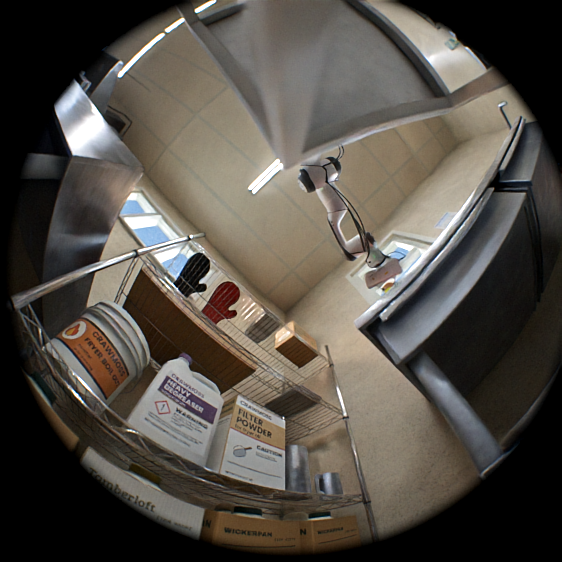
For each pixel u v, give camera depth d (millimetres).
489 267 244
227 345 670
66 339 210
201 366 666
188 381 394
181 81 1664
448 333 293
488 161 1079
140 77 1511
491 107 920
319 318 1807
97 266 338
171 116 1833
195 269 981
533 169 182
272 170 2083
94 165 195
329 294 2027
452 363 320
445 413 171
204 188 2150
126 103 1644
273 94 82
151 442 192
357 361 1047
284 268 2437
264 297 2465
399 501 257
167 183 2102
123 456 279
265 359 1490
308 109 107
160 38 1209
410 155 2051
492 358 339
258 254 2385
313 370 1281
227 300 1030
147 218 1554
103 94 962
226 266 2241
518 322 312
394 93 211
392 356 329
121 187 306
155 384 322
